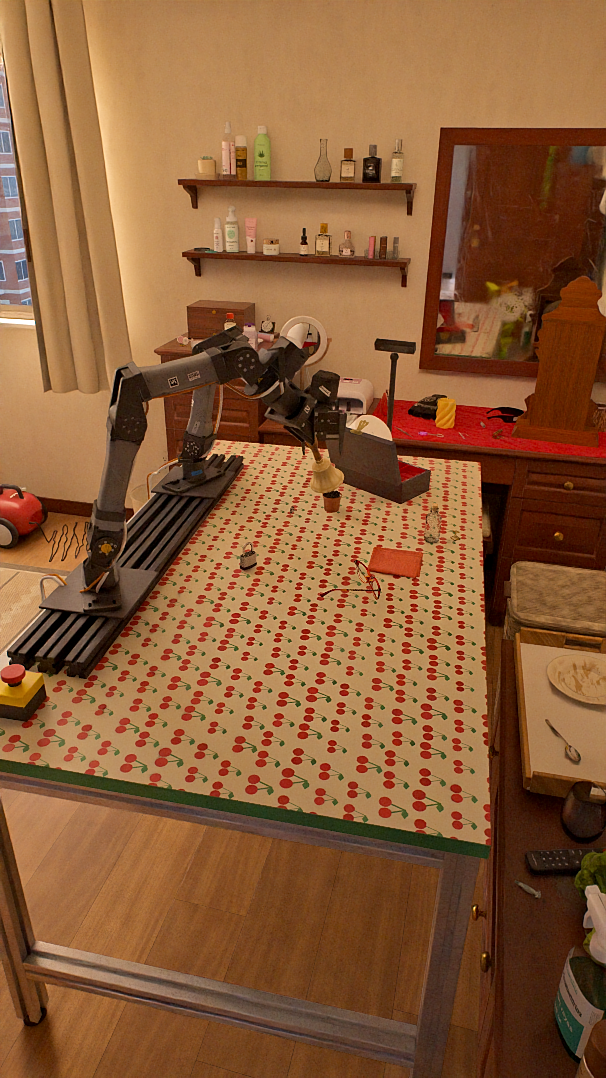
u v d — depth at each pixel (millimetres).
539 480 2585
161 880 1887
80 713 1277
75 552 3418
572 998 1038
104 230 2897
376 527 1935
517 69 2486
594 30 2389
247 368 1421
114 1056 1519
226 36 2659
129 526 1832
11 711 1250
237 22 2631
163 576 1696
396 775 1158
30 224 2920
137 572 1619
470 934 1767
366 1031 1366
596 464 2495
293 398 1516
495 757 1928
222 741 1220
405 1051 1328
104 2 2709
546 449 2567
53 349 3131
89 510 3746
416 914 1811
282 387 1470
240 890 1864
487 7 2432
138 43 2741
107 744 1211
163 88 2788
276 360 1445
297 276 2974
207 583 1670
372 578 1630
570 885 1320
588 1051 906
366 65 2590
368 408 2944
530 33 2434
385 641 1478
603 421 2720
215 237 2915
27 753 1190
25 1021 1564
